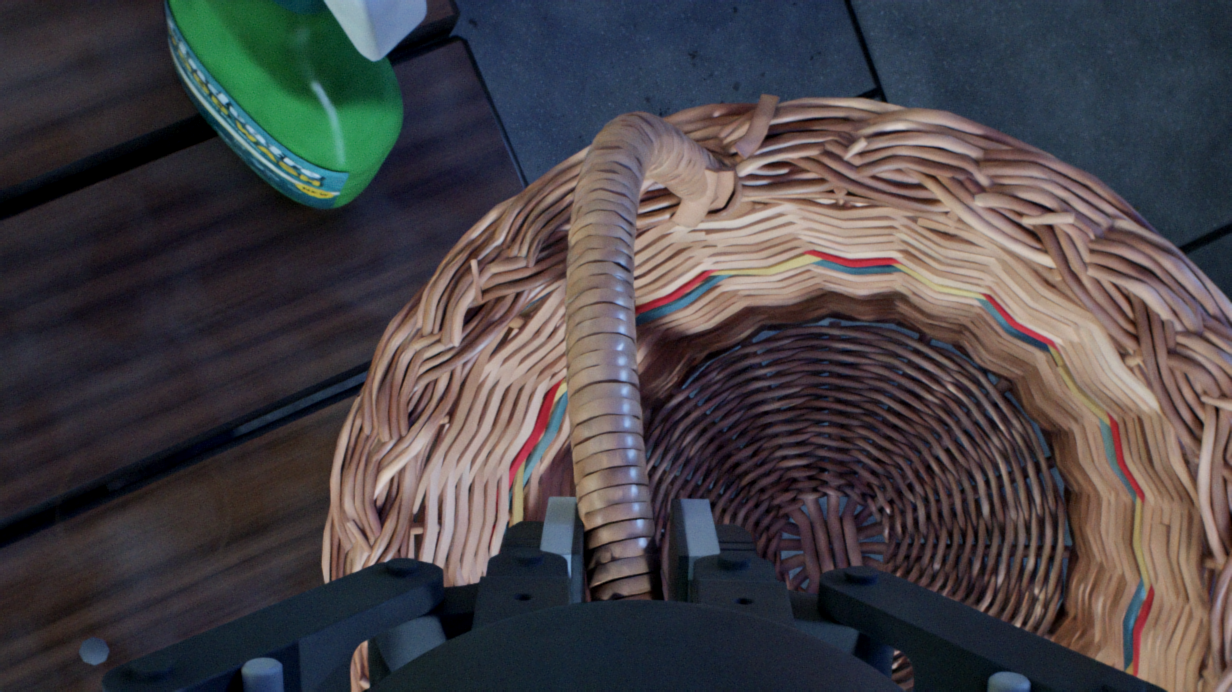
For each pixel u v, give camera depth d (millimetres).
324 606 197
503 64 1420
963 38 1534
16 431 638
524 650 117
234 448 661
